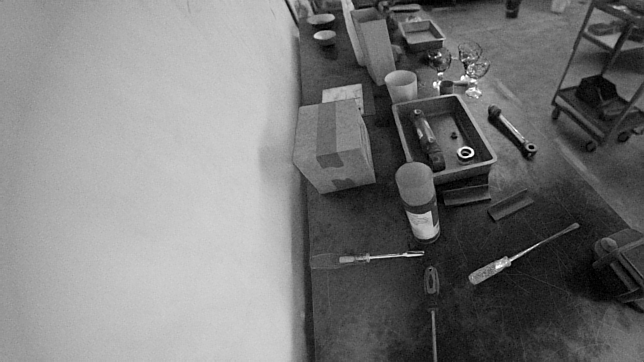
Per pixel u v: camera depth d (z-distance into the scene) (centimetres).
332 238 49.6
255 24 73.1
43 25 21.3
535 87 255.3
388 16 104.3
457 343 38.6
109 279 19.9
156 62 32.1
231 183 38.6
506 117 74.0
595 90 183.4
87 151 21.4
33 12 20.9
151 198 25.5
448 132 69.1
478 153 63.5
